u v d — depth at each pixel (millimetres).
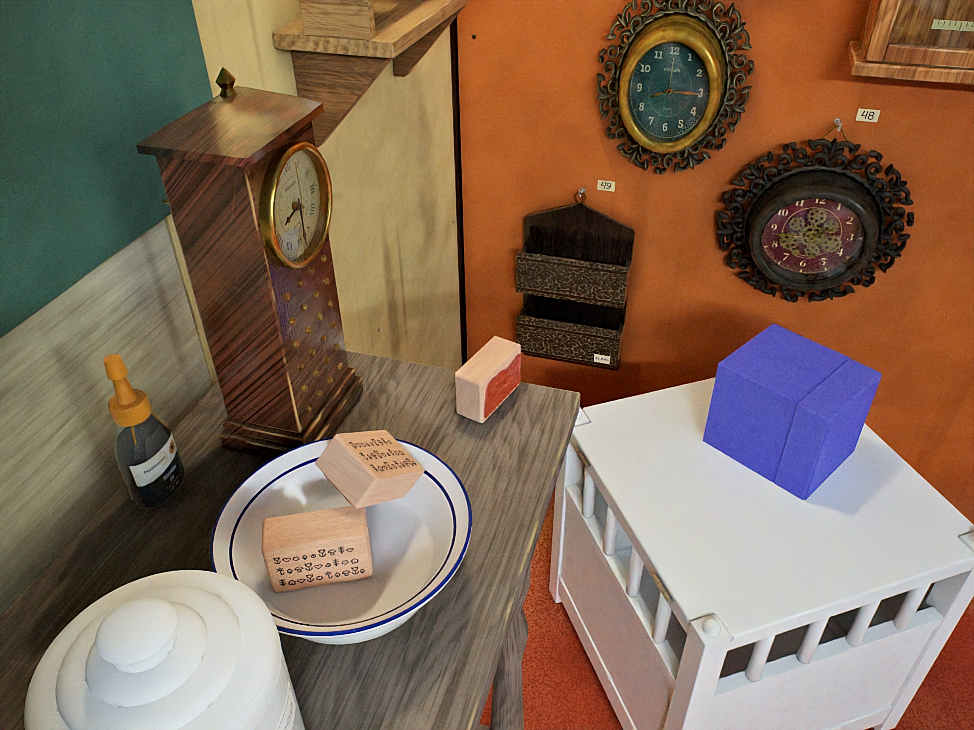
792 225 1245
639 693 1149
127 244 616
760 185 1246
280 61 803
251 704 376
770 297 1388
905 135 1170
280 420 644
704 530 1033
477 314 1597
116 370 560
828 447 1033
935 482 1516
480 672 510
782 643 1331
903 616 1047
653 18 1140
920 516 1050
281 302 579
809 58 1146
